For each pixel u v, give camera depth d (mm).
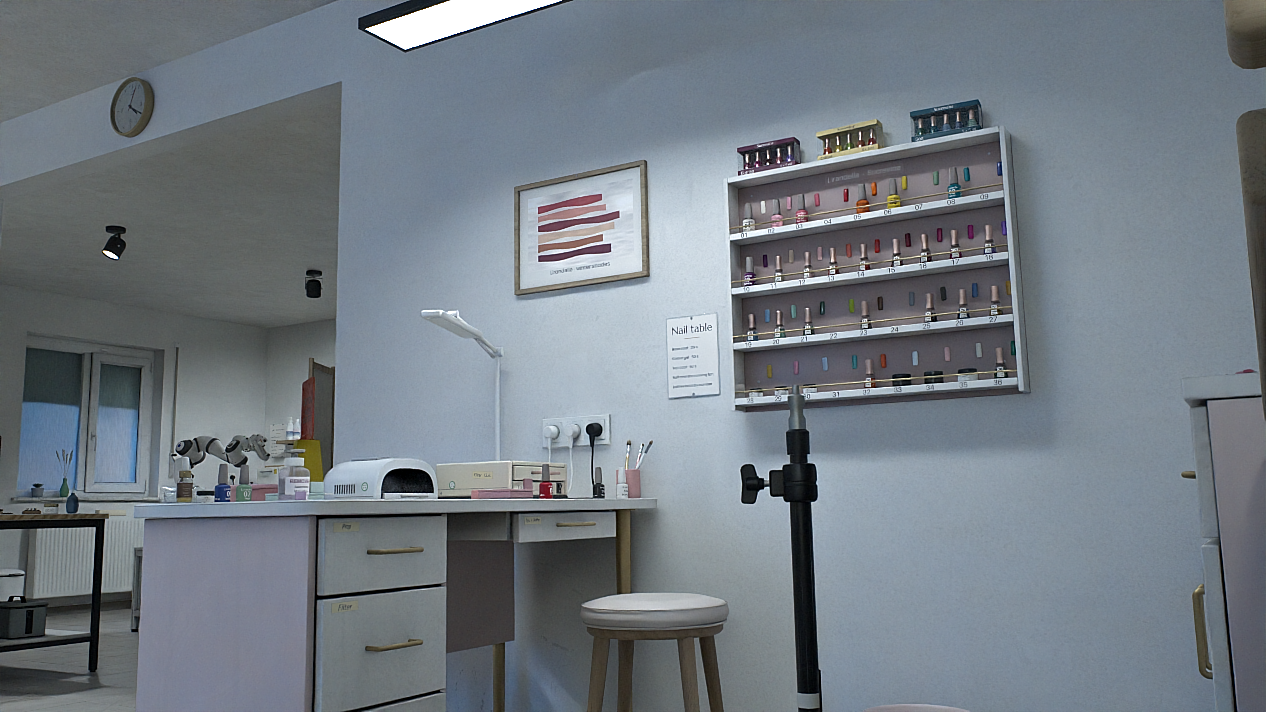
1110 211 2317
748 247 2747
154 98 4182
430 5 2534
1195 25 2273
